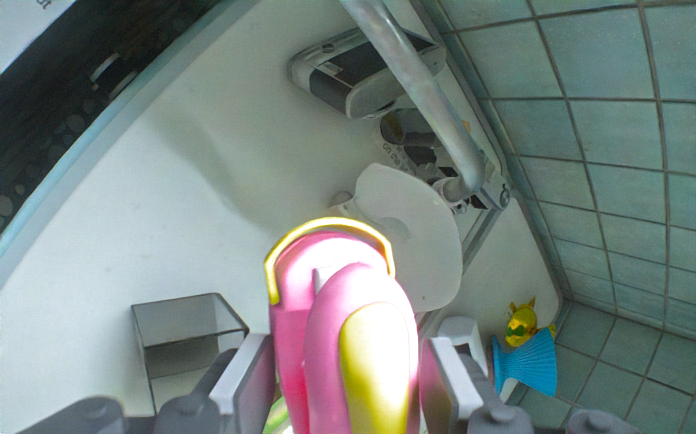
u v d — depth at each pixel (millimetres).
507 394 720
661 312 587
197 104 302
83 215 263
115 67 488
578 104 398
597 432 56
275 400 338
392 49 196
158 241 300
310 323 87
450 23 432
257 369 89
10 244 240
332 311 84
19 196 687
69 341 265
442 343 101
